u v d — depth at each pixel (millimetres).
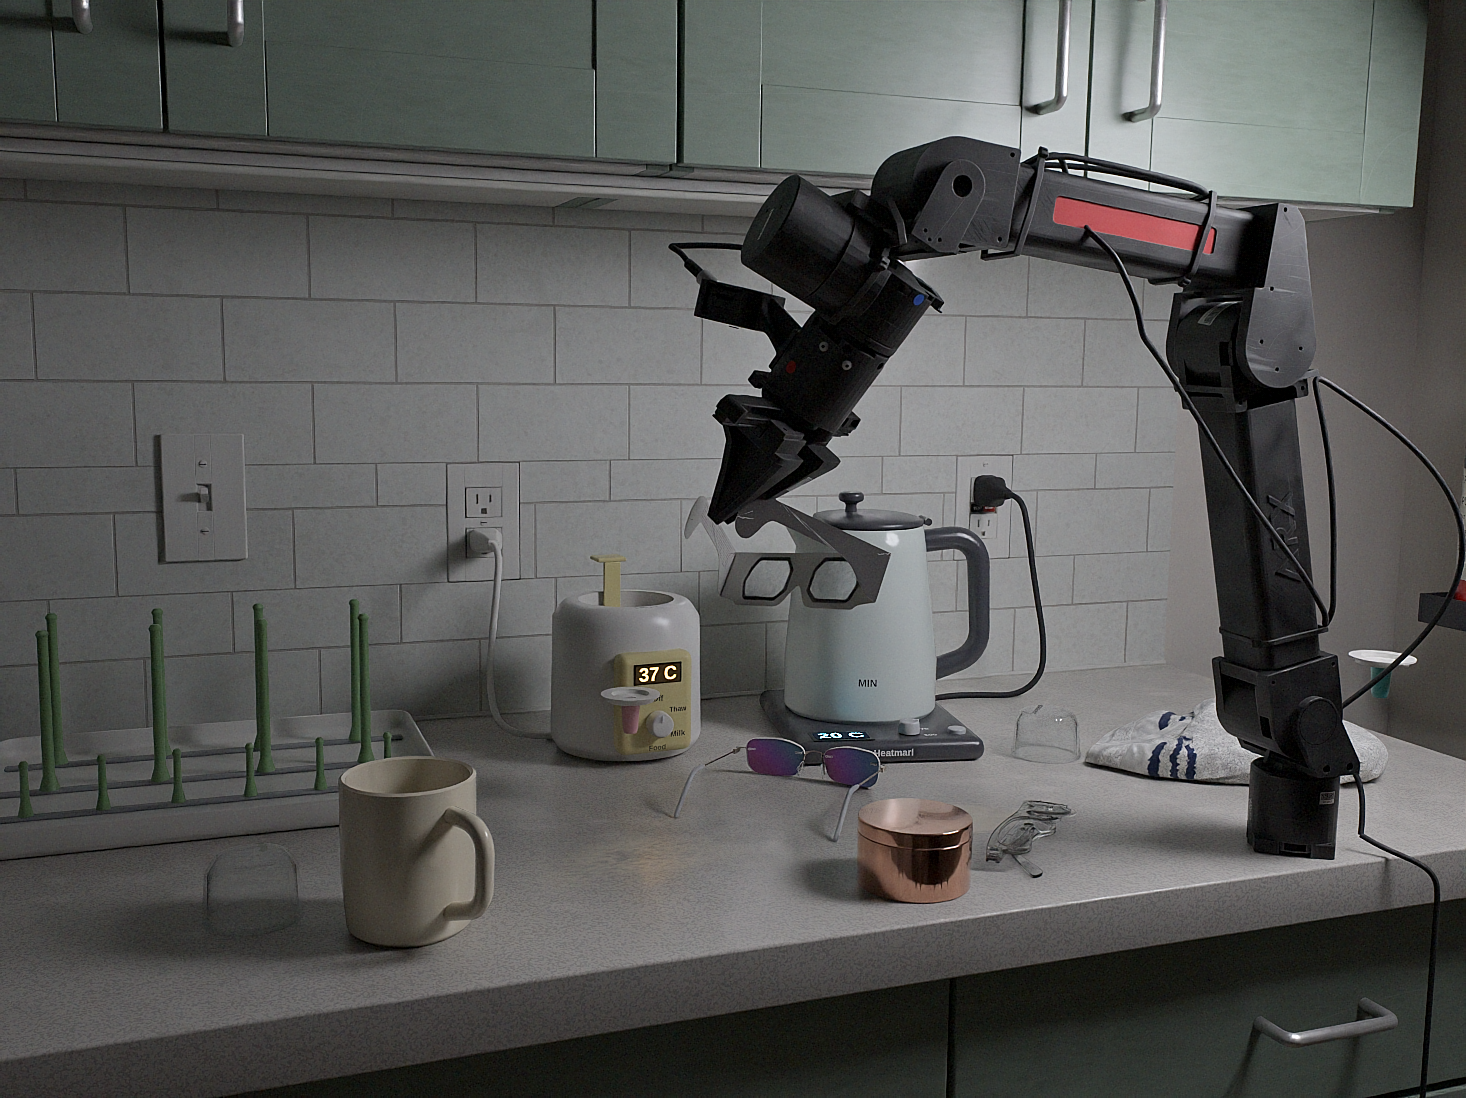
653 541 1420
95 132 934
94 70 910
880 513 1309
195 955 827
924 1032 924
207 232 1239
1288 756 989
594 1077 846
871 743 1228
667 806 1108
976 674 1570
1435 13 1682
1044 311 1544
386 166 1033
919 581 1294
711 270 1405
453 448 1338
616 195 1101
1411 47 1274
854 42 1090
